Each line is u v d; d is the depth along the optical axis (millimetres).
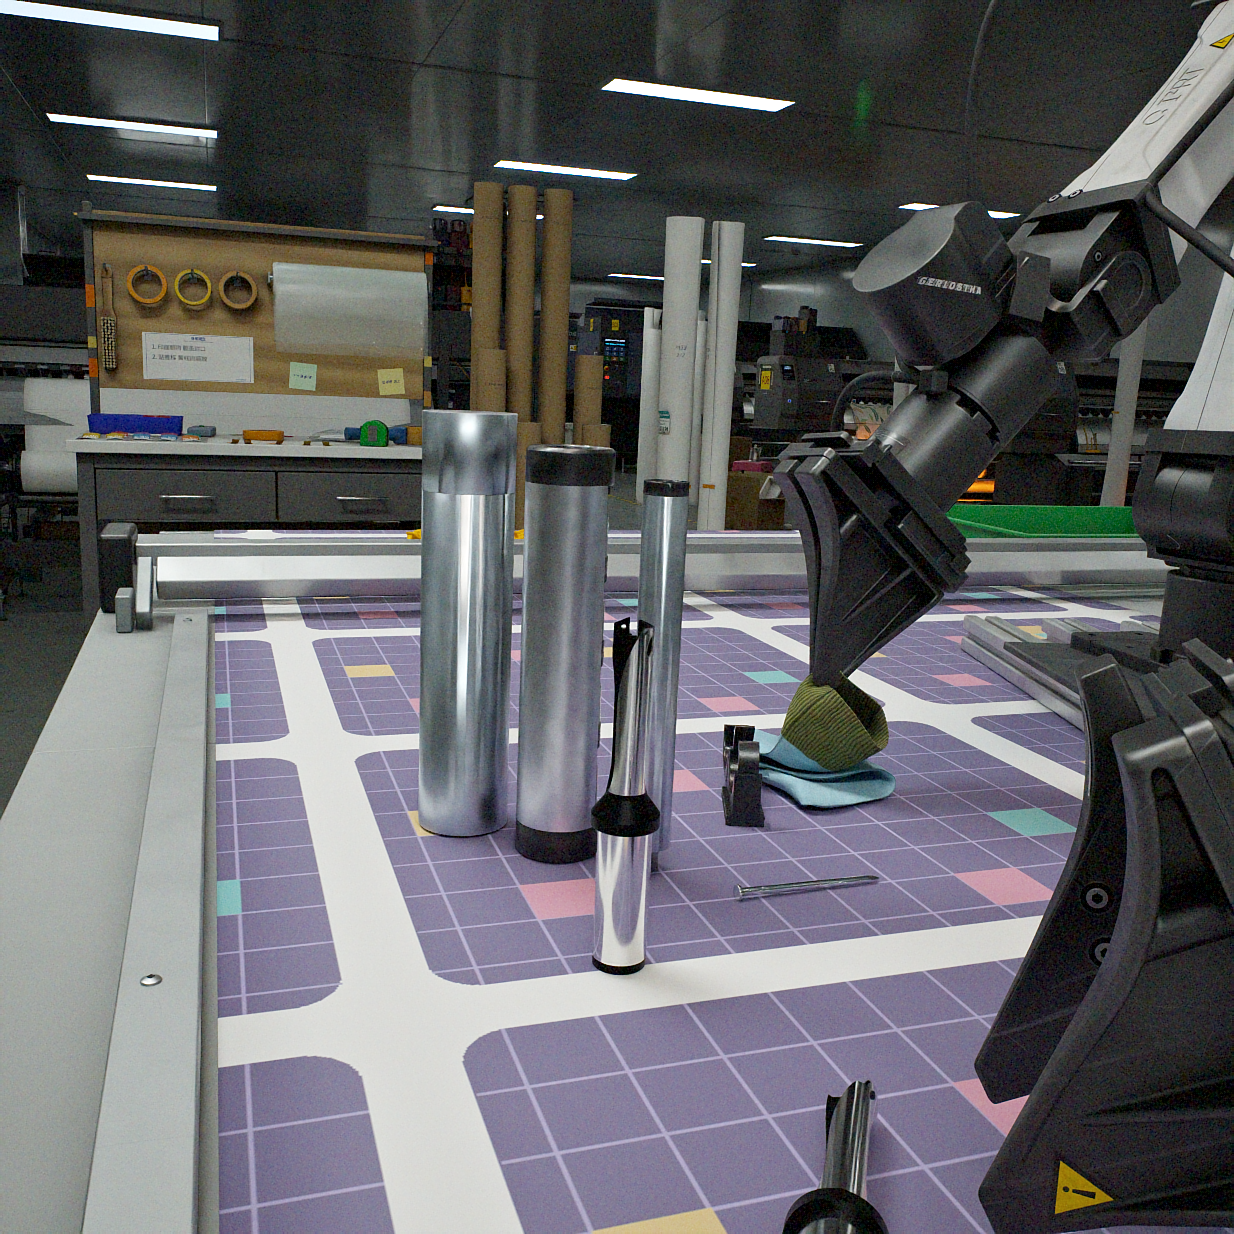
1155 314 10608
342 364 3502
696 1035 385
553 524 488
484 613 523
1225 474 696
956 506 1799
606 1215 300
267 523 5646
